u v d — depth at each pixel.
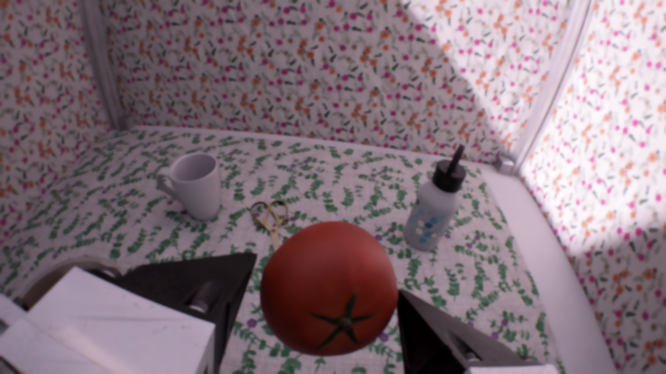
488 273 0.434
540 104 0.565
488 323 0.361
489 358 0.073
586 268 0.411
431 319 0.099
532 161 0.634
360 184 0.586
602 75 0.381
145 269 0.071
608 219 0.372
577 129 0.469
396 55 0.555
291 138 0.703
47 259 0.343
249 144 0.664
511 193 0.624
